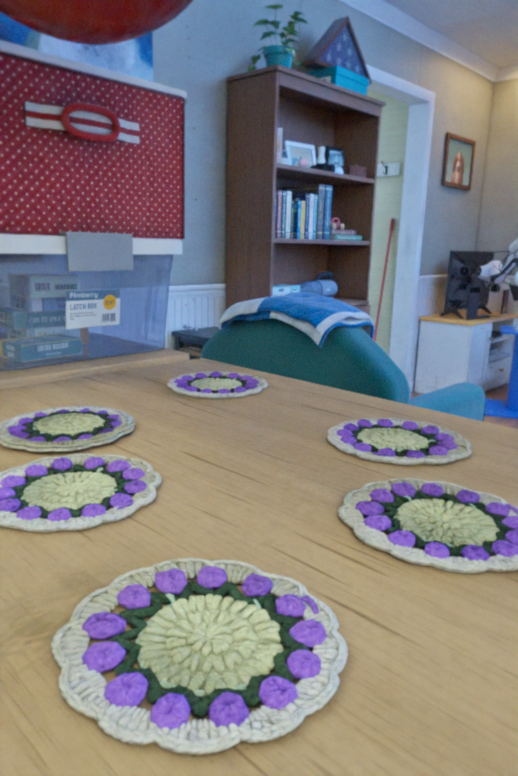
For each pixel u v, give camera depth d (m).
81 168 0.771
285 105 2.906
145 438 0.512
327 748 0.200
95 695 0.216
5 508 0.360
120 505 0.366
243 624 0.258
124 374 0.756
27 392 0.656
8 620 0.263
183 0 0.512
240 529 0.353
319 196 2.858
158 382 0.718
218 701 0.210
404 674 0.236
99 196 0.797
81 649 0.240
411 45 3.658
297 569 0.311
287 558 0.321
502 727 0.211
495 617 0.274
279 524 0.360
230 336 1.992
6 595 0.282
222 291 2.867
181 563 0.305
